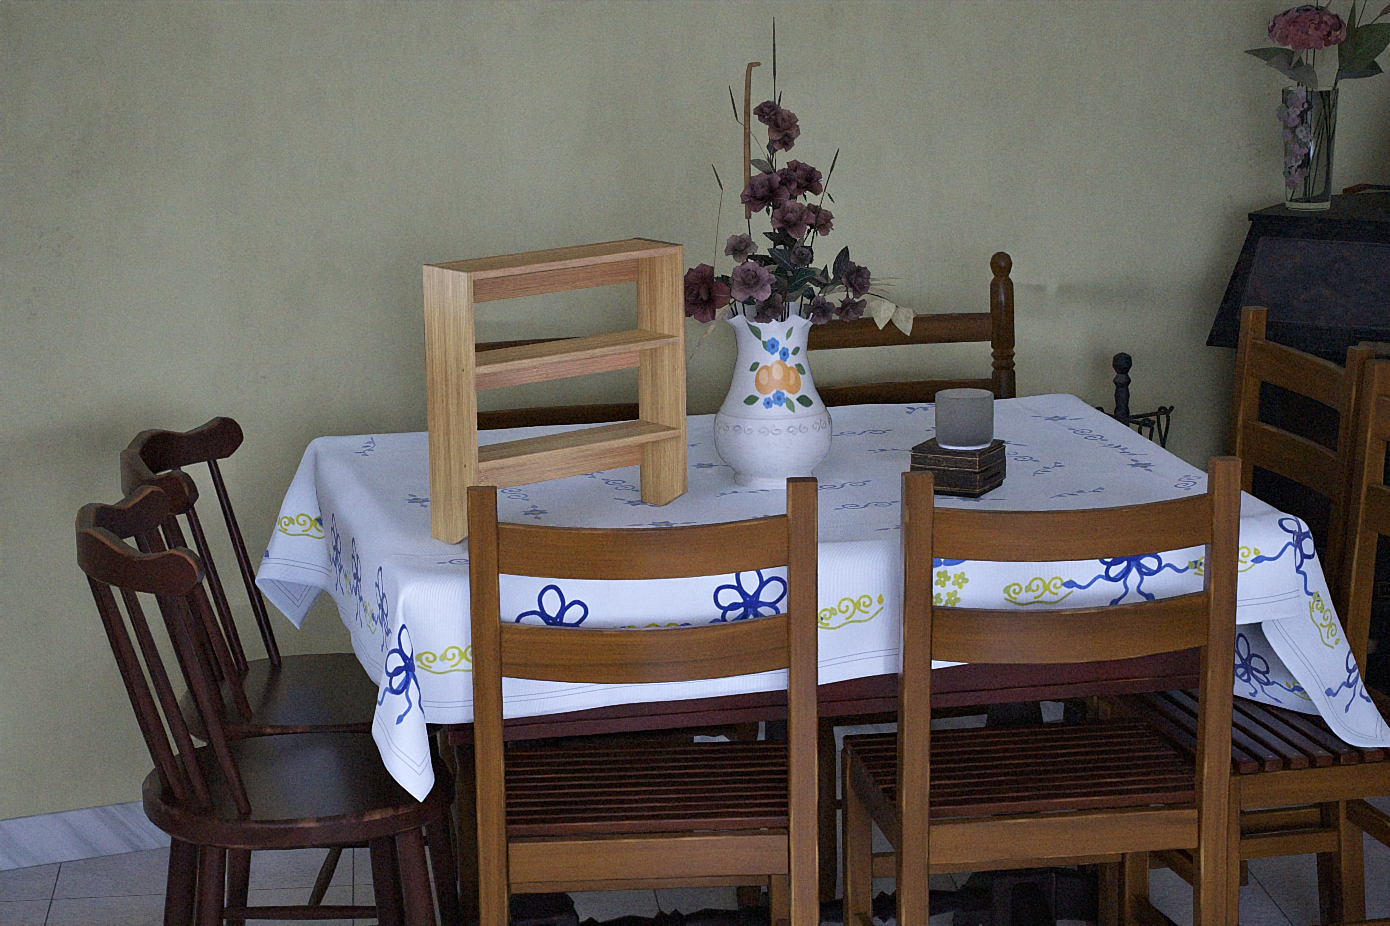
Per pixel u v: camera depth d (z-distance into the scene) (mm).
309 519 4873
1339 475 4816
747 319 4582
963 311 5981
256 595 4921
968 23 5889
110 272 5373
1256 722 4529
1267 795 4352
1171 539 4073
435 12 5509
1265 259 5859
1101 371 6112
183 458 4865
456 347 4189
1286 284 5836
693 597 4122
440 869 4997
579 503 4474
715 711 4239
